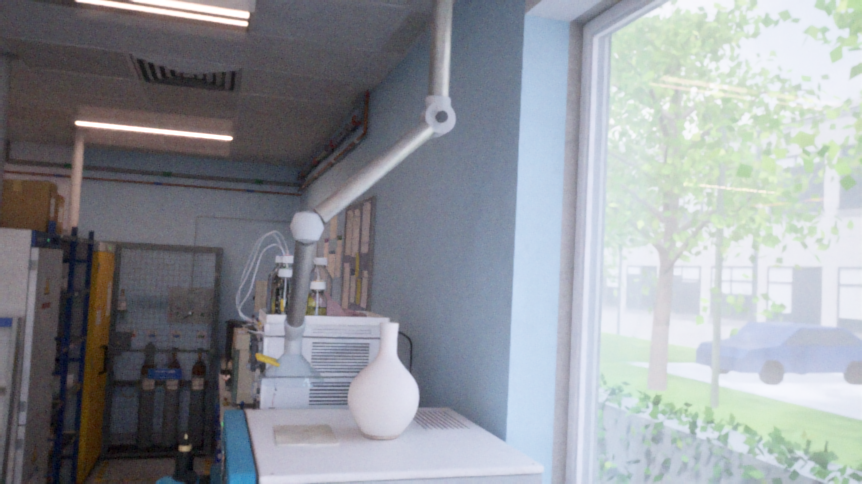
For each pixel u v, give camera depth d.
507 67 2.206
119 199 6.967
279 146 6.285
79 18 3.163
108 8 2.888
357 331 2.429
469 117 2.519
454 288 2.561
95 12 3.075
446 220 2.699
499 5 2.305
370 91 4.185
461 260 2.507
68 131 6.049
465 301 2.442
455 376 2.493
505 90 2.211
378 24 3.050
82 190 6.870
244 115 5.046
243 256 7.308
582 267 2.081
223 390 5.117
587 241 2.076
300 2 2.840
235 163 7.313
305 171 6.755
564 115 2.131
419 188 3.090
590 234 2.080
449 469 1.591
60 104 4.969
